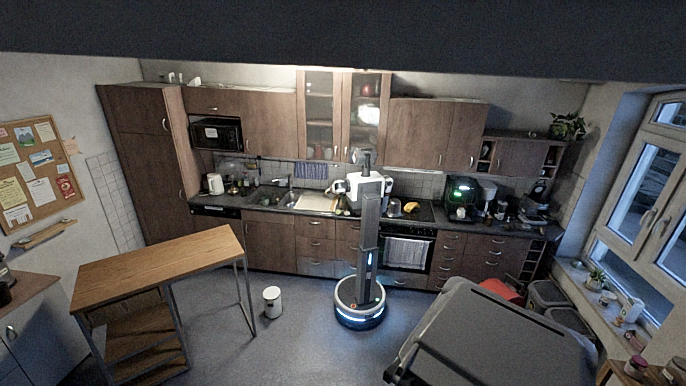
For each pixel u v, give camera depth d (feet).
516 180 10.210
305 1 2.397
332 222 9.695
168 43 2.680
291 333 8.882
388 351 8.468
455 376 4.450
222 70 9.965
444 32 2.361
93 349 6.070
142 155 9.566
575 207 8.912
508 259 9.412
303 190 11.213
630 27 2.191
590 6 2.170
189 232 10.685
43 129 7.518
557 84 8.836
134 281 6.354
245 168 11.410
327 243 10.082
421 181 10.685
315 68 9.224
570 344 4.710
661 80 2.306
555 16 2.223
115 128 9.276
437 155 9.091
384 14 2.363
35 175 7.433
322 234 9.951
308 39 2.513
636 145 7.718
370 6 2.352
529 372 4.372
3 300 5.963
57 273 8.188
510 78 8.933
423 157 9.175
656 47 2.222
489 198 9.658
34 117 7.301
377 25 2.402
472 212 9.449
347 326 9.156
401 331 9.108
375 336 8.906
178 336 7.158
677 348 5.638
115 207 9.786
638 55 2.257
